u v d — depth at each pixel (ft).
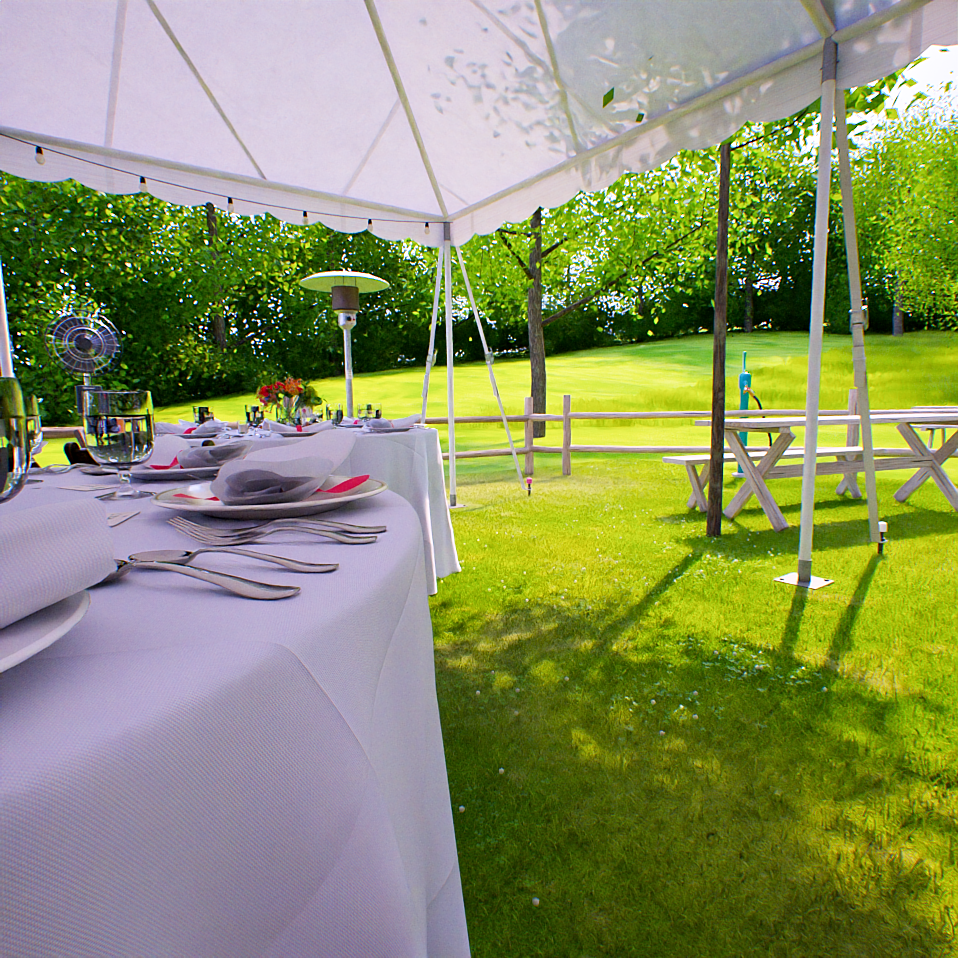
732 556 11.297
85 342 14.192
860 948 3.170
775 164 12.628
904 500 16.836
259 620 1.042
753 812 4.237
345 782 1.030
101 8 9.388
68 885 0.648
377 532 1.751
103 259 77.249
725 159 12.076
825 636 7.384
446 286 16.824
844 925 3.269
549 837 4.027
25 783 0.617
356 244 120.756
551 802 4.327
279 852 0.921
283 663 0.955
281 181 13.994
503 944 3.231
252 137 12.525
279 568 1.382
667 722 5.315
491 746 5.011
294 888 0.937
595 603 8.766
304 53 10.917
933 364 82.084
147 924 0.757
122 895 0.717
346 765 1.041
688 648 7.095
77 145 11.580
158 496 2.097
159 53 10.305
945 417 14.580
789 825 4.005
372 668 1.240
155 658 0.887
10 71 10.076
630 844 3.894
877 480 21.425
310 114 12.272
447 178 14.915
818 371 9.183
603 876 3.685
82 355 14.344
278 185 13.852
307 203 14.487
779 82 9.426
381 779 1.182
